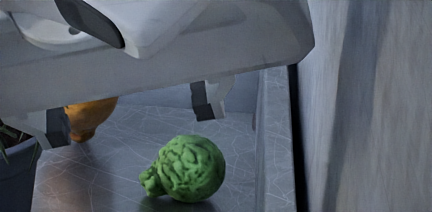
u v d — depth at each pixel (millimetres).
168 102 1126
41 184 924
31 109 545
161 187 900
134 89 539
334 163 565
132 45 416
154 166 901
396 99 367
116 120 1063
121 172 956
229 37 514
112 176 947
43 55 516
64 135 581
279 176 726
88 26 429
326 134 624
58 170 951
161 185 899
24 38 501
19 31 498
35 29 492
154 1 411
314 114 725
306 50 526
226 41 516
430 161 297
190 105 1126
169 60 524
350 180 486
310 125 753
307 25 510
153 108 1097
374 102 424
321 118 666
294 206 688
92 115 970
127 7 410
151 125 1057
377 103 415
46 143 585
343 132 531
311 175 712
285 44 521
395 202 353
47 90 533
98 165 966
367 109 444
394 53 379
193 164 881
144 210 892
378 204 392
